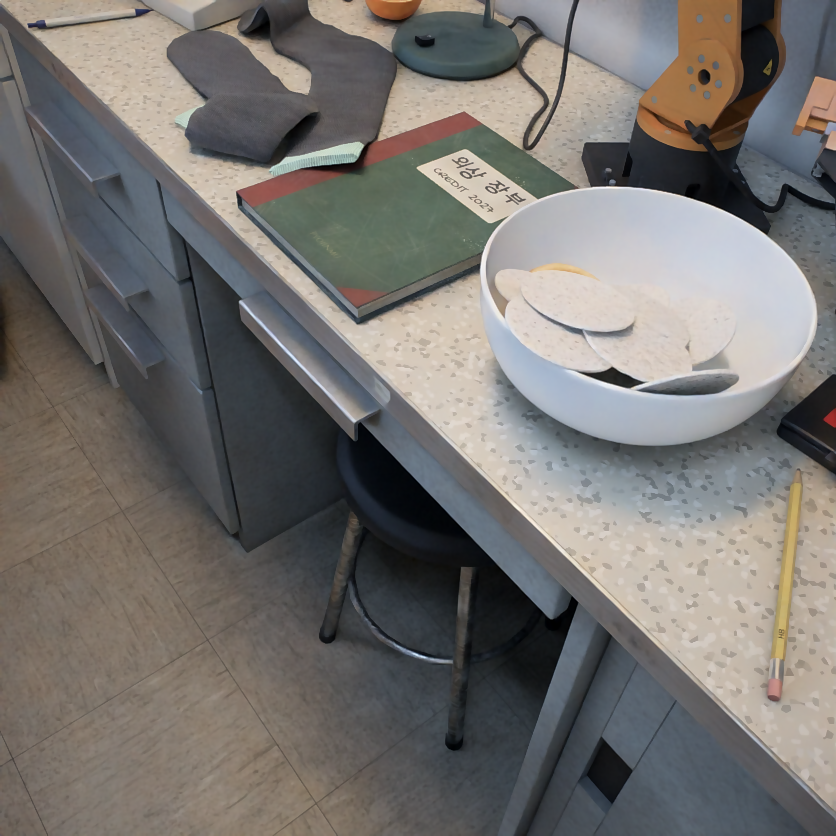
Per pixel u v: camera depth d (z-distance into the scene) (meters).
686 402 0.495
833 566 0.534
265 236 0.742
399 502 0.937
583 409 0.521
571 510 0.556
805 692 0.477
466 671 1.096
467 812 1.154
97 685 1.254
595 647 0.637
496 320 0.540
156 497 1.486
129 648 1.295
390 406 0.641
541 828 0.941
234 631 1.320
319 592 1.372
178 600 1.353
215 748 1.199
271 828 1.131
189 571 1.389
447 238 0.719
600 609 0.526
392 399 0.633
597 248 0.666
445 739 1.204
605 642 0.648
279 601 1.358
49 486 1.493
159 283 1.047
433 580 1.394
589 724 0.734
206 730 1.215
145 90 0.906
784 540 0.541
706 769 0.615
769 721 0.465
